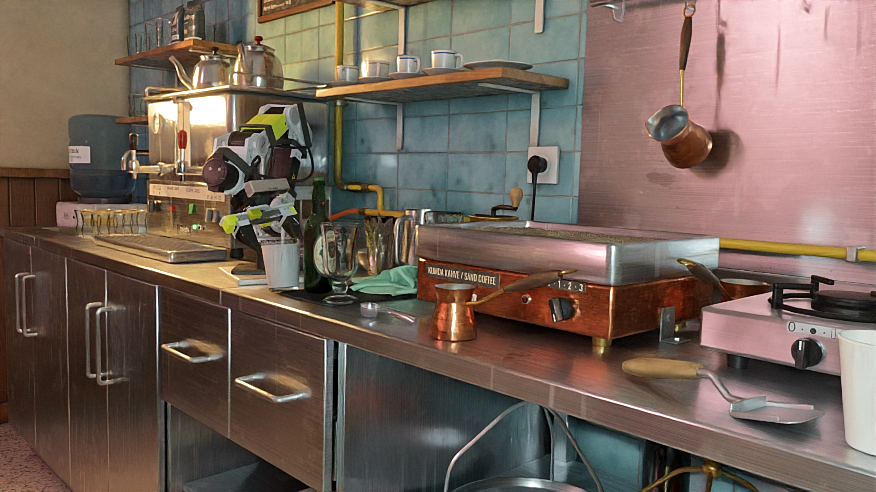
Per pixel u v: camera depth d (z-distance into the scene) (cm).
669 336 108.3
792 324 84.6
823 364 82.4
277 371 131.0
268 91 193.6
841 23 118.2
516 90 159.3
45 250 234.8
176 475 175.2
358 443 123.0
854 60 117.0
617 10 148.2
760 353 87.6
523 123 168.2
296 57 236.8
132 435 185.3
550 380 84.6
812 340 82.4
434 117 190.1
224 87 187.5
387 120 204.3
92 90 330.6
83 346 210.5
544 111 163.6
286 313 126.3
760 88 128.0
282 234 157.9
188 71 295.5
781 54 125.2
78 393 215.9
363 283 141.5
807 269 123.7
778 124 126.1
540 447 159.2
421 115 193.9
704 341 92.7
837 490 62.1
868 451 63.7
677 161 131.9
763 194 128.5
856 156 117.5
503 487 142.6
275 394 131.9
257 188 138.7
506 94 171.6
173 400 165.5
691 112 137.6
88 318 195.8
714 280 102.9
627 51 147.0
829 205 120.7
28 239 245.0
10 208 312.1
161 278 165.3
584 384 83.2
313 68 229.9
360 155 214.2
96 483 207.6
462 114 182.5
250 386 130.7
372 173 210.4
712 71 134.2
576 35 156.3
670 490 125.1
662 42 141.3
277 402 124.6
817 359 81.9
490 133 175.9
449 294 103.2
